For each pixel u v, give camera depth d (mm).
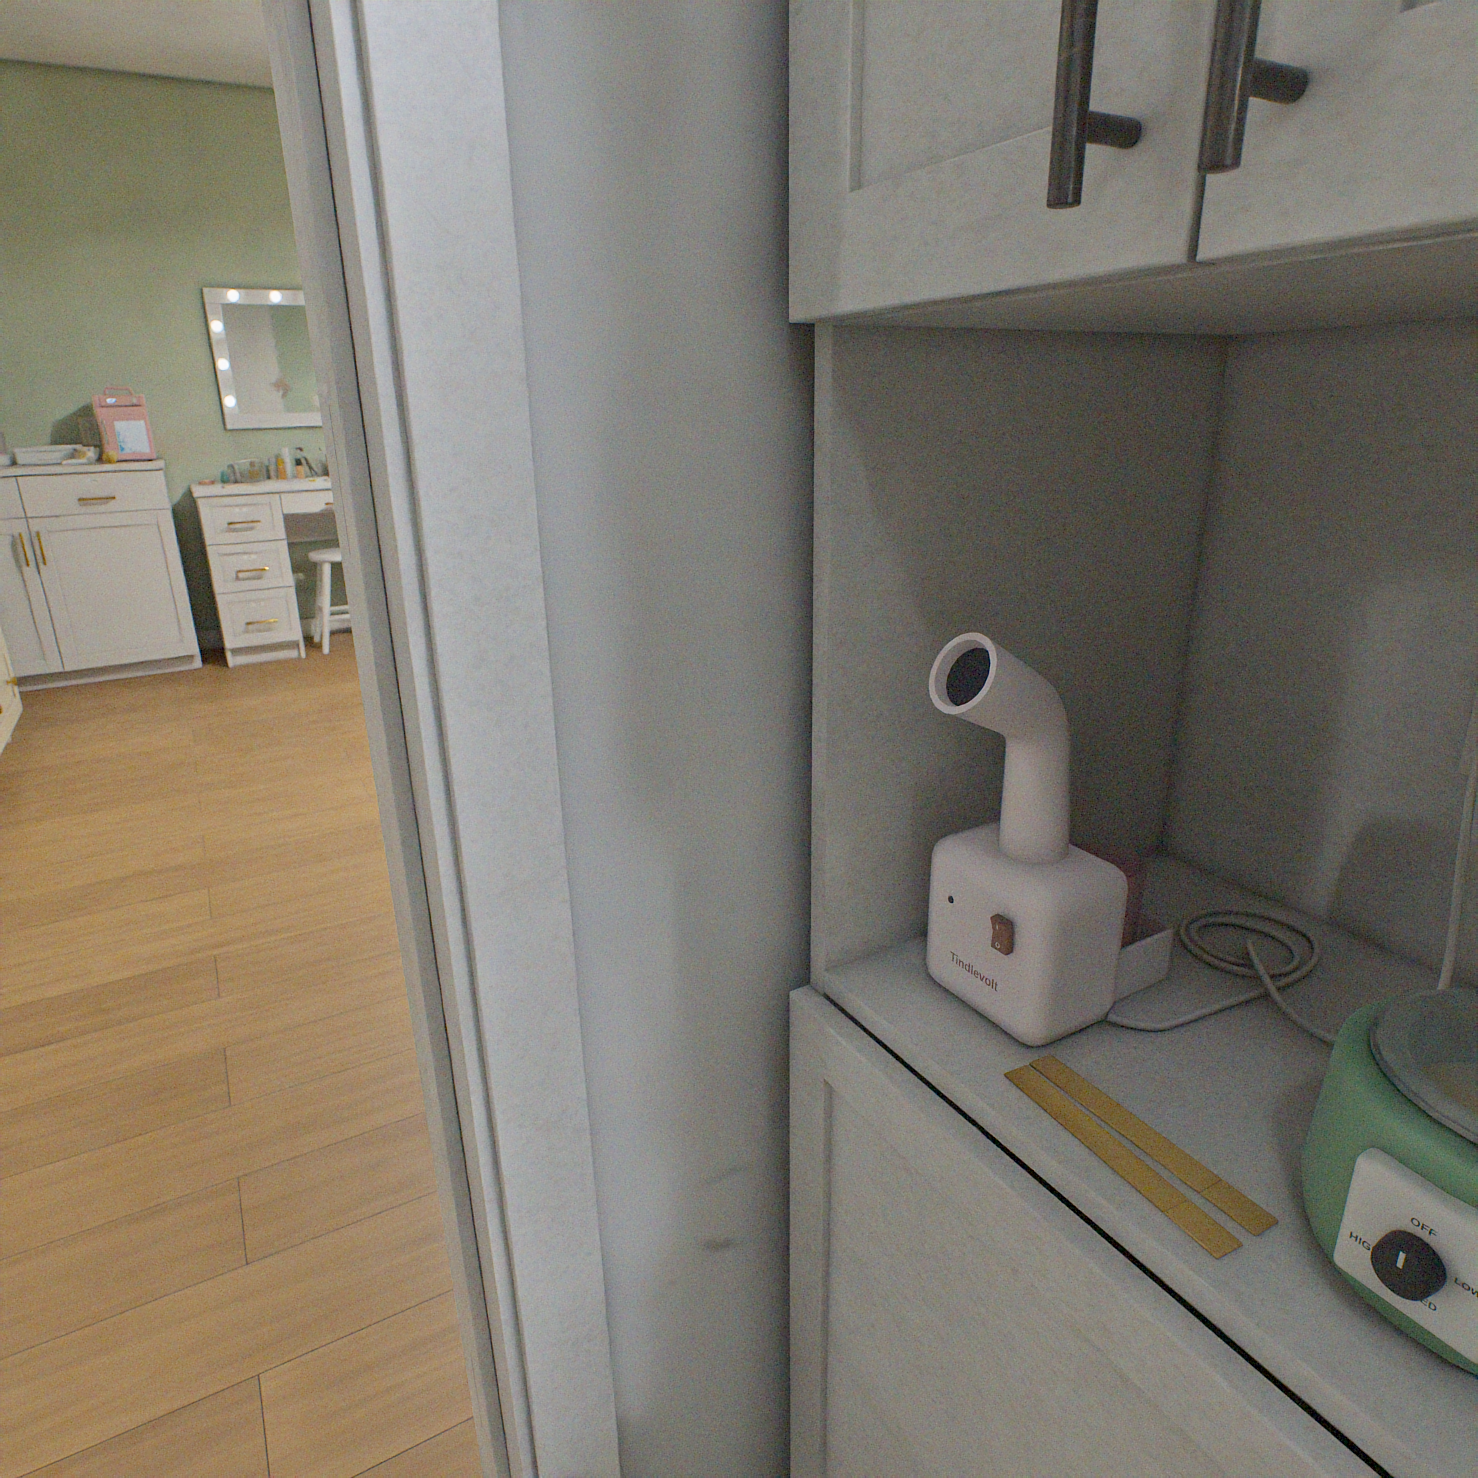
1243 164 317
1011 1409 566
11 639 3952
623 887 628
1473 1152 381
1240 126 284
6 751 3316
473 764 541
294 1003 1851
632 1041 666
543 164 485
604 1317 708
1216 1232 463
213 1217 1355
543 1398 700
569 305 510
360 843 2540
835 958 694
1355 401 654
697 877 655
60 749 3324
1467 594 617
